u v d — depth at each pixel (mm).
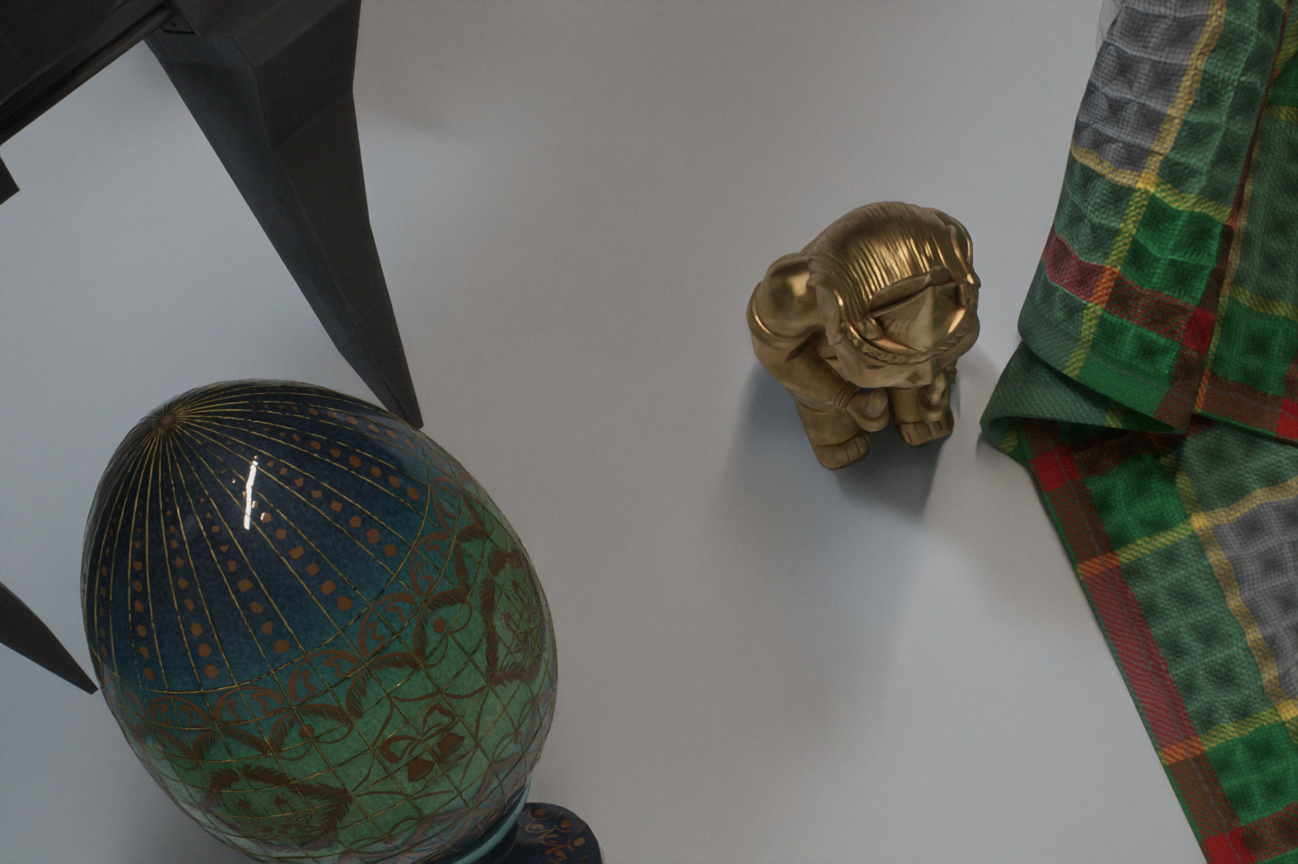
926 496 618
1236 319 613
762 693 605
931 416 583
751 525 619
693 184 650
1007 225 641
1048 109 651
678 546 618
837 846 591
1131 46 569
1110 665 602
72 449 636
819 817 594
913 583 611
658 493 623
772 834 593
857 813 594
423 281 646
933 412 582
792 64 660
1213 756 590
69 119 668
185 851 600
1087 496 611
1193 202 573
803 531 617
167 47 468
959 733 598
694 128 655
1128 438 615
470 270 646
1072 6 661
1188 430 614
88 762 609
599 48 665
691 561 617
